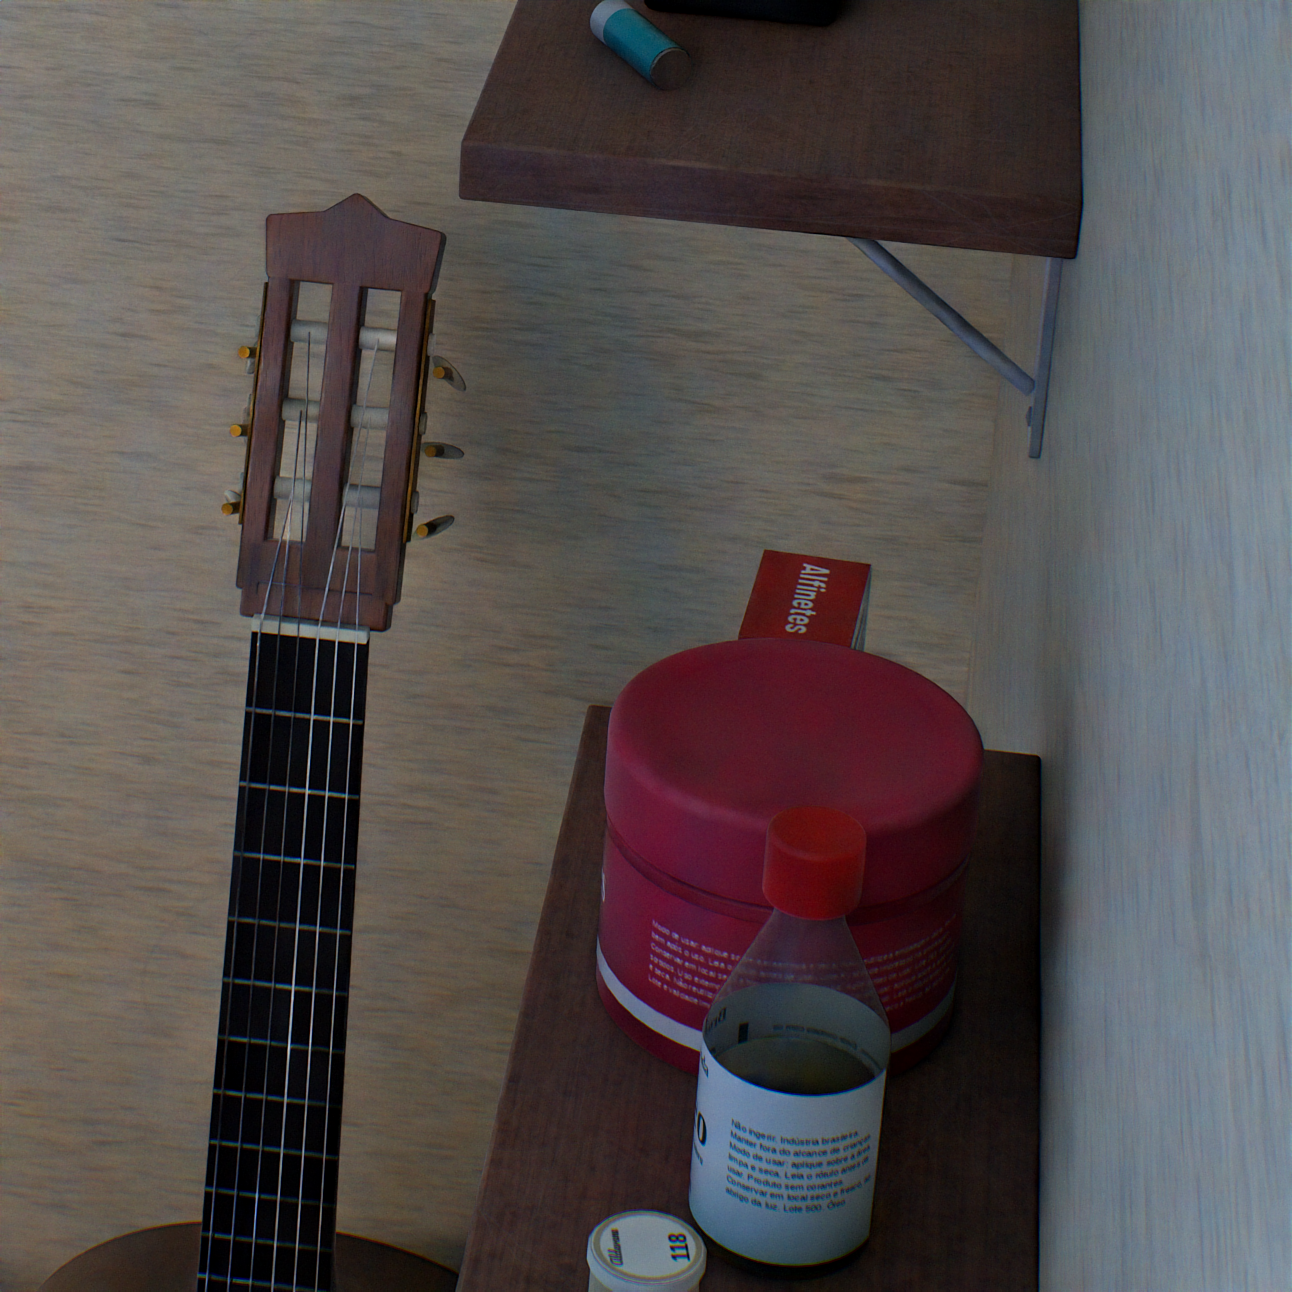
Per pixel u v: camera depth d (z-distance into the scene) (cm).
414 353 166.0
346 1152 199.6
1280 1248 42.5
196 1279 175.1
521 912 192.6
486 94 118.4
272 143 179.0
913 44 124.5
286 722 166.1
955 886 91.0
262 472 166.4
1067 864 89.0
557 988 94.2
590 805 102.3
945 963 91.7
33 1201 203.7
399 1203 200.3
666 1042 91.3
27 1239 204.7
